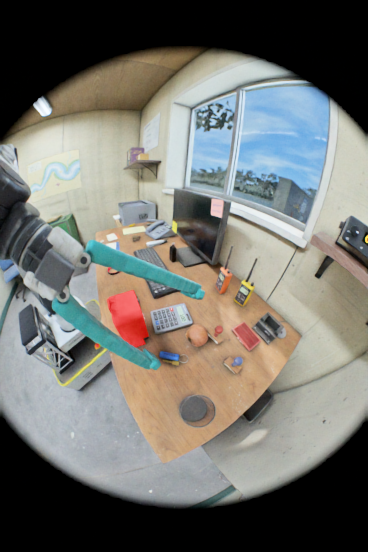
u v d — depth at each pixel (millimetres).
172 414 256
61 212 1361
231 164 668
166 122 747
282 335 462
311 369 404
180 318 496
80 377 599
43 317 600
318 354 377
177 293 618
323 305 358
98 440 389
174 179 1108
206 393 309
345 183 169
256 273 631
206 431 218
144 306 544
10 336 680
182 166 1054
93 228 1824
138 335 365
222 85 294
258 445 241
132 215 1313
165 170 1044
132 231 1131
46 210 1186
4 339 604
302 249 399
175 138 833
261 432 321
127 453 370
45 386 542
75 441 305
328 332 339
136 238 982
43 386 532
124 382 309
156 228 1112
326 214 275
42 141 549
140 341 392
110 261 166
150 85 467
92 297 1423
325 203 263
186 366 375
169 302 574
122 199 1824
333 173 190
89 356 692
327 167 196
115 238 1020
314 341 400
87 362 656
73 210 1467
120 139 1194
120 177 1587
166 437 200
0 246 54
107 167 1384
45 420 311
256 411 520
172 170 1038
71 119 592
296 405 329
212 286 674
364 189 118
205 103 531
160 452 161
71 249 116
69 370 572
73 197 1358
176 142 864
